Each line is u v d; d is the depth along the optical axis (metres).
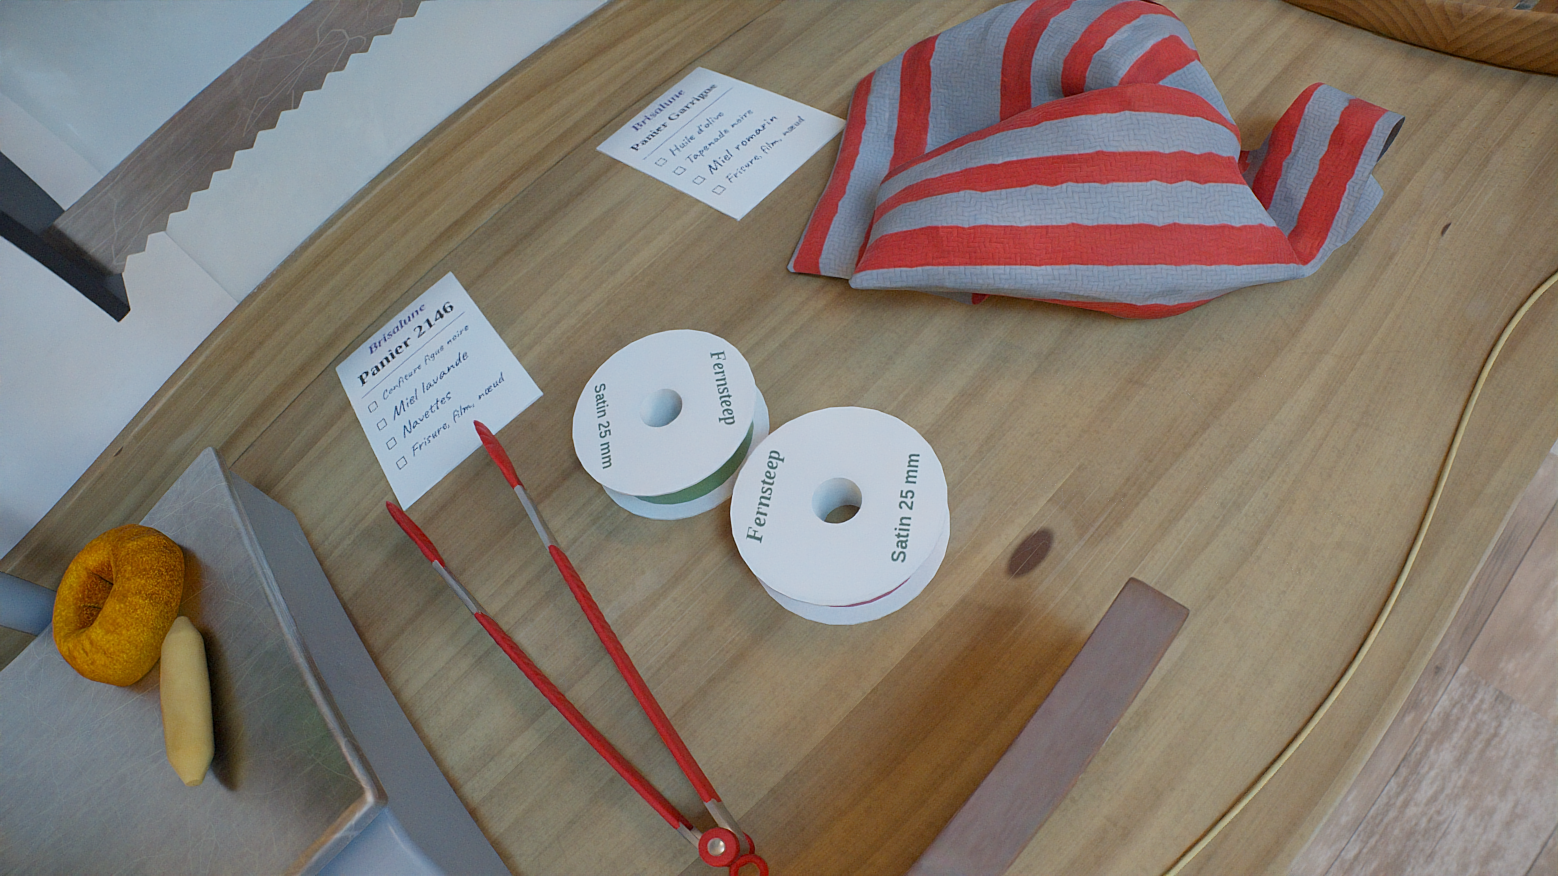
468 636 0.396
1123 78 0.358
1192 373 0.366
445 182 0.504
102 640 0.286
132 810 0.273
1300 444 0.335
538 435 0.444
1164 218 0.340
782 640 0.357
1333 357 0.349
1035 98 0.405
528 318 0.489
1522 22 0.384
